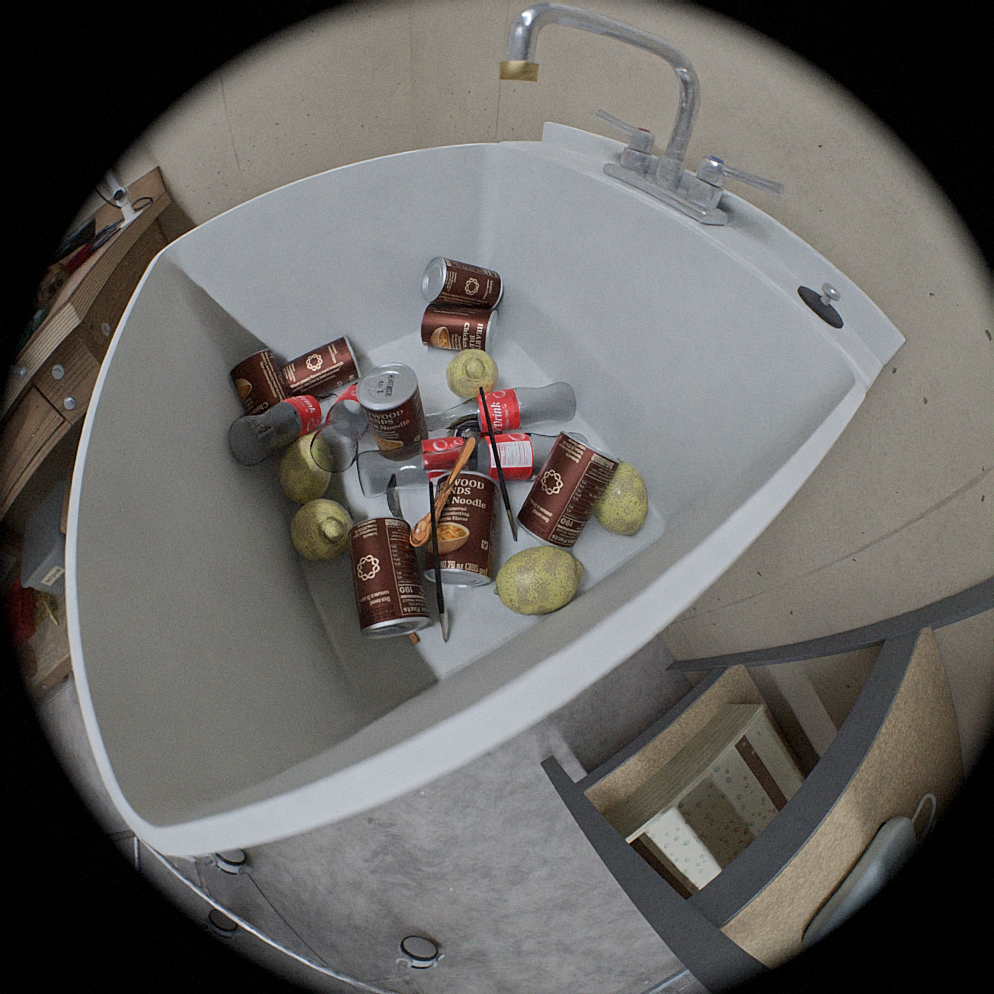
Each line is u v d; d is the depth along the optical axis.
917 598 0.247
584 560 0.446
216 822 0.054
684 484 0.416
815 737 0.471
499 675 0.123
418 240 0.448
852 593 0.350
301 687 0.251
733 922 0.108
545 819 0.693
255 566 0.285
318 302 0.437
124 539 0.121
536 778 0.744
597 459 0.364
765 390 0.268
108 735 0.055
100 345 0.249
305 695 0.249
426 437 0.487
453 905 0.544
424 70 0.447
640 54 0.183
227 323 0.361
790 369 0.236
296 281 0.387
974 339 0.106
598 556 0.450
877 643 0.312
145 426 0.171
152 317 0.197
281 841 0.554
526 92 0.350
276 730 0.181
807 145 0.146
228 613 0.205
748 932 0.098
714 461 0.360
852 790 0.152
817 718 0.460
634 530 0.433
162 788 0.066
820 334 0.197
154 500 0.164
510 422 0.483
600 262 0.356
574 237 0.365
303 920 0.419
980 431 0.132
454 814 0.682
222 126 0.333
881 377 0.227
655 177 0.261
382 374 0.405
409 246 0.448
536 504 0.391
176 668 0.124
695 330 0.304
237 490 0.313
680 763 0.497
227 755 0.122
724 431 0.331
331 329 0.488
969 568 0.169
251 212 0.265
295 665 0.263
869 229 0.155
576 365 0.493
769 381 0.260
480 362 0.458
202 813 0.064
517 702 0.085
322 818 0.064
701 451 0.370
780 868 0.130
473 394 0.482
